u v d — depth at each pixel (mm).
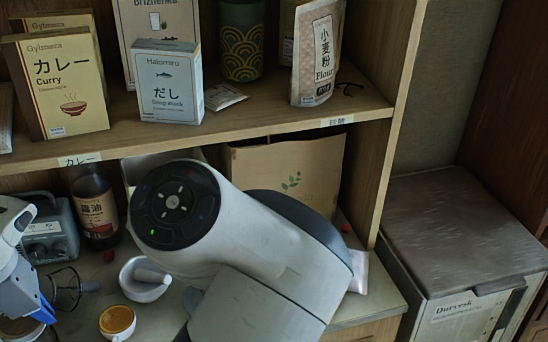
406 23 836
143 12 858
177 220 353
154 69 799
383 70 935
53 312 830
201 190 359
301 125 881
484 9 1180
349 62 1056
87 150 793
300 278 371
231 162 1035
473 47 1238
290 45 1005
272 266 367
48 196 1013
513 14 1154
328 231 393
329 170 1111
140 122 859
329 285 381
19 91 751
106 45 960
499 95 1241
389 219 1183
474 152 1368
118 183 1157
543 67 1098
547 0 1059
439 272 1061
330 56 884
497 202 1240
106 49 965
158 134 832
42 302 804
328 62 886
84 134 827
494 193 1319
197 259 366
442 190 1270
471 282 1042
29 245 1042
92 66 768
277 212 393
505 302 1152
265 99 929
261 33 939
